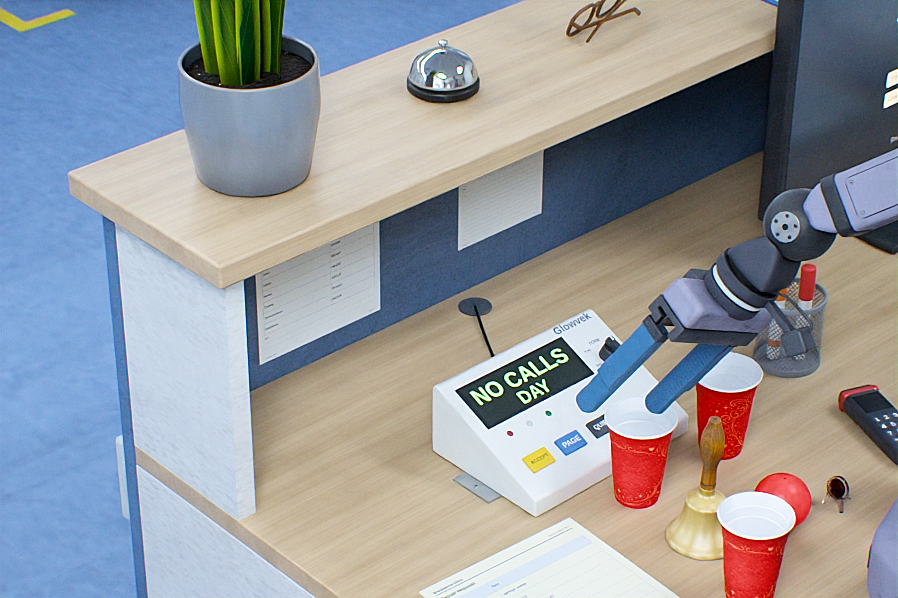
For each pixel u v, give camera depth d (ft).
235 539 7.948
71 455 12.376
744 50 8.706
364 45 17.020
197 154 7.556
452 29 8.781
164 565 8.466
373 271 8.806
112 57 16.813
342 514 7.924
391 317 9.003
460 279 9.208
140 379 8.048
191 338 7.646
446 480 8.103
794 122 8.976
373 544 7.776
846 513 7.945
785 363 8.768
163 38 17.111
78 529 11.798
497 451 7.952
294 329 8.627
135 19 17.411
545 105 8.208
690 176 10.040
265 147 7.440
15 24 17.314
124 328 7.996
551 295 9.221
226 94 7.325
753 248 6.898
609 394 7.140
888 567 6.808
